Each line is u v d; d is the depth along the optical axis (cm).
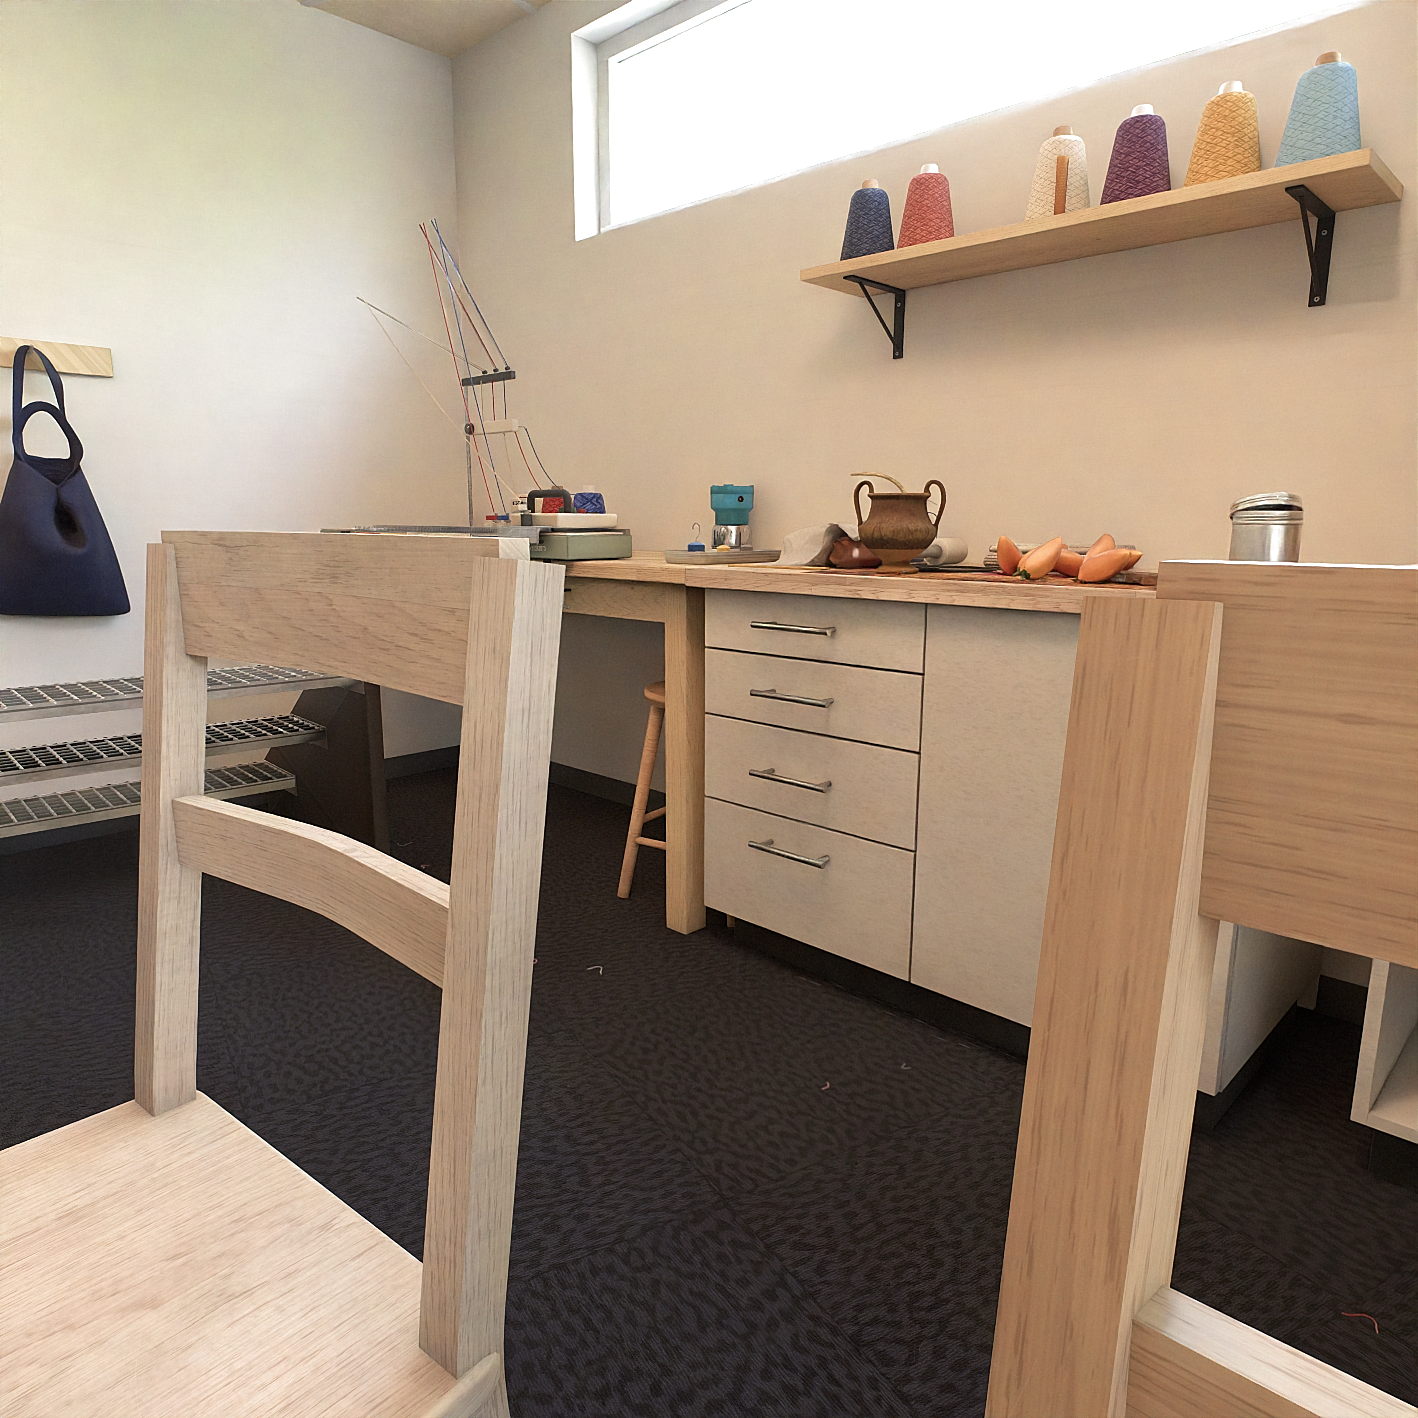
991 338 200.1
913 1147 136.8
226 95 266.8
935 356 209.2
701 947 200.3
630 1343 104.2
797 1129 140.8
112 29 246.6
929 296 208.3
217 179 268.0
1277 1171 132.1
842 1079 153.4
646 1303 109.5
